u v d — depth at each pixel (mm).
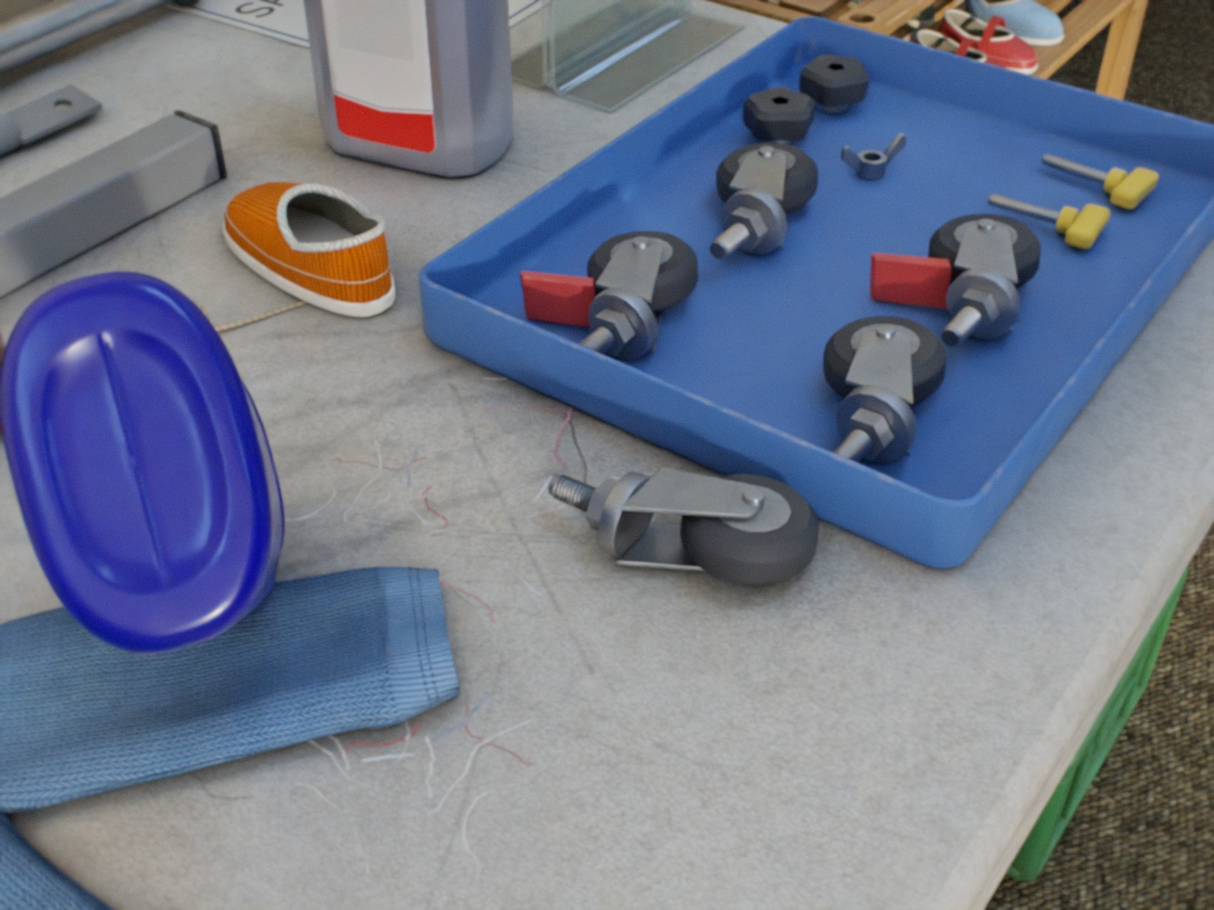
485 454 586
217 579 352
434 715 483
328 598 509
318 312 663
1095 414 607
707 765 467
